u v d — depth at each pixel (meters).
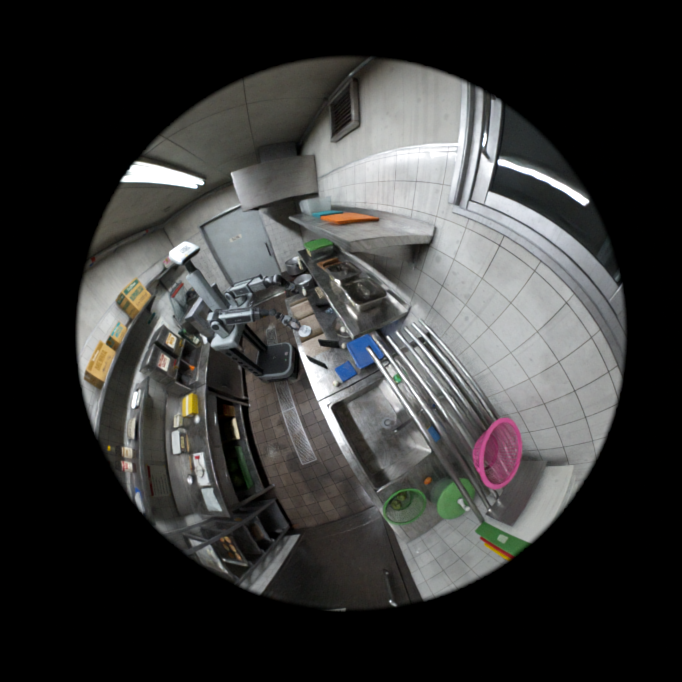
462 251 0.266
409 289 0.537
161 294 0.710
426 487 0.447
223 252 1.600
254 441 1.175
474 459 0.188
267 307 2.595
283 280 0.827
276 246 2.025
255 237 1.777
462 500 0.259
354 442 0.858
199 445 0.499
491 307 0.252
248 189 0.523
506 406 0.245
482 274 0.243
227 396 1.151
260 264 2.194
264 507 0.529
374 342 0.960
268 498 0.745
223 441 0.887
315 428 1.343
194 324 0.640
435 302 0.439
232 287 0.868
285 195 0.706
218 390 1.004
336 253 0.995
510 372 0.231
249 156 0.468
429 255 0.372
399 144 0.178
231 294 0.864
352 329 0.537
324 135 0.322
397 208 0.370
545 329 0.122
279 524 0.494
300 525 0.573
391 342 0.453
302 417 1.416
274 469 0.999
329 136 0.311
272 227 1.735
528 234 0.099
